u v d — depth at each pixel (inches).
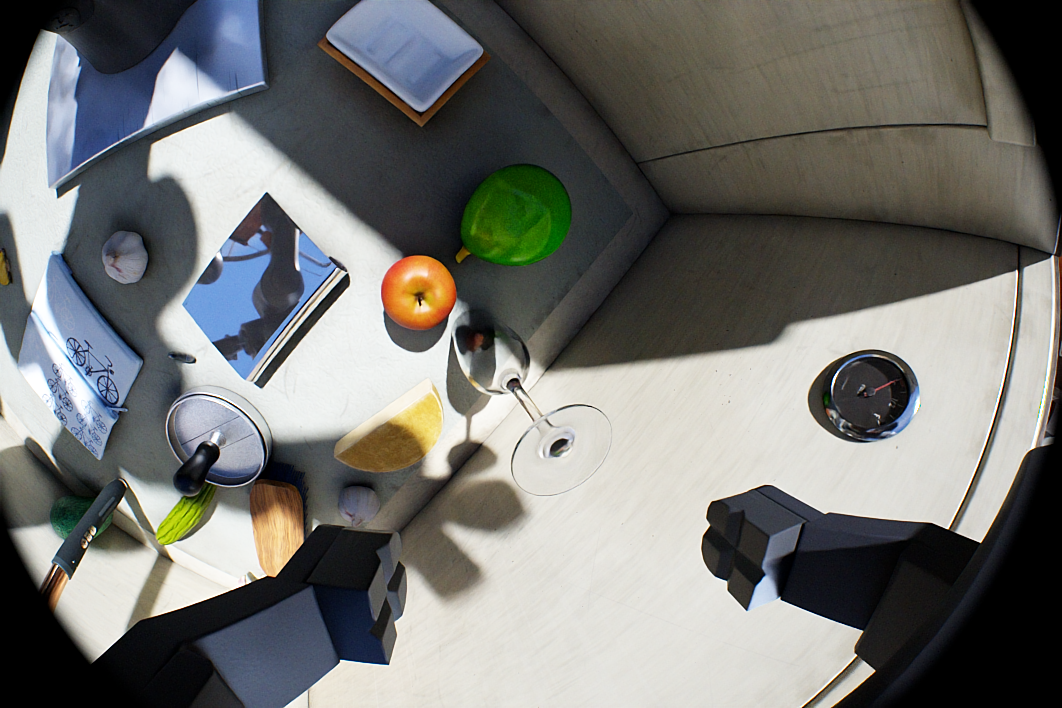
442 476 15.21
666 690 4.16
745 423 7.39
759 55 6.13
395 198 11.43
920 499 3.12
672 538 6.85
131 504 9.40
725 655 4.04
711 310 10.57
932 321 4.49
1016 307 2.44
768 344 8.17
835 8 3.57
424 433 12.98
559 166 13.24
